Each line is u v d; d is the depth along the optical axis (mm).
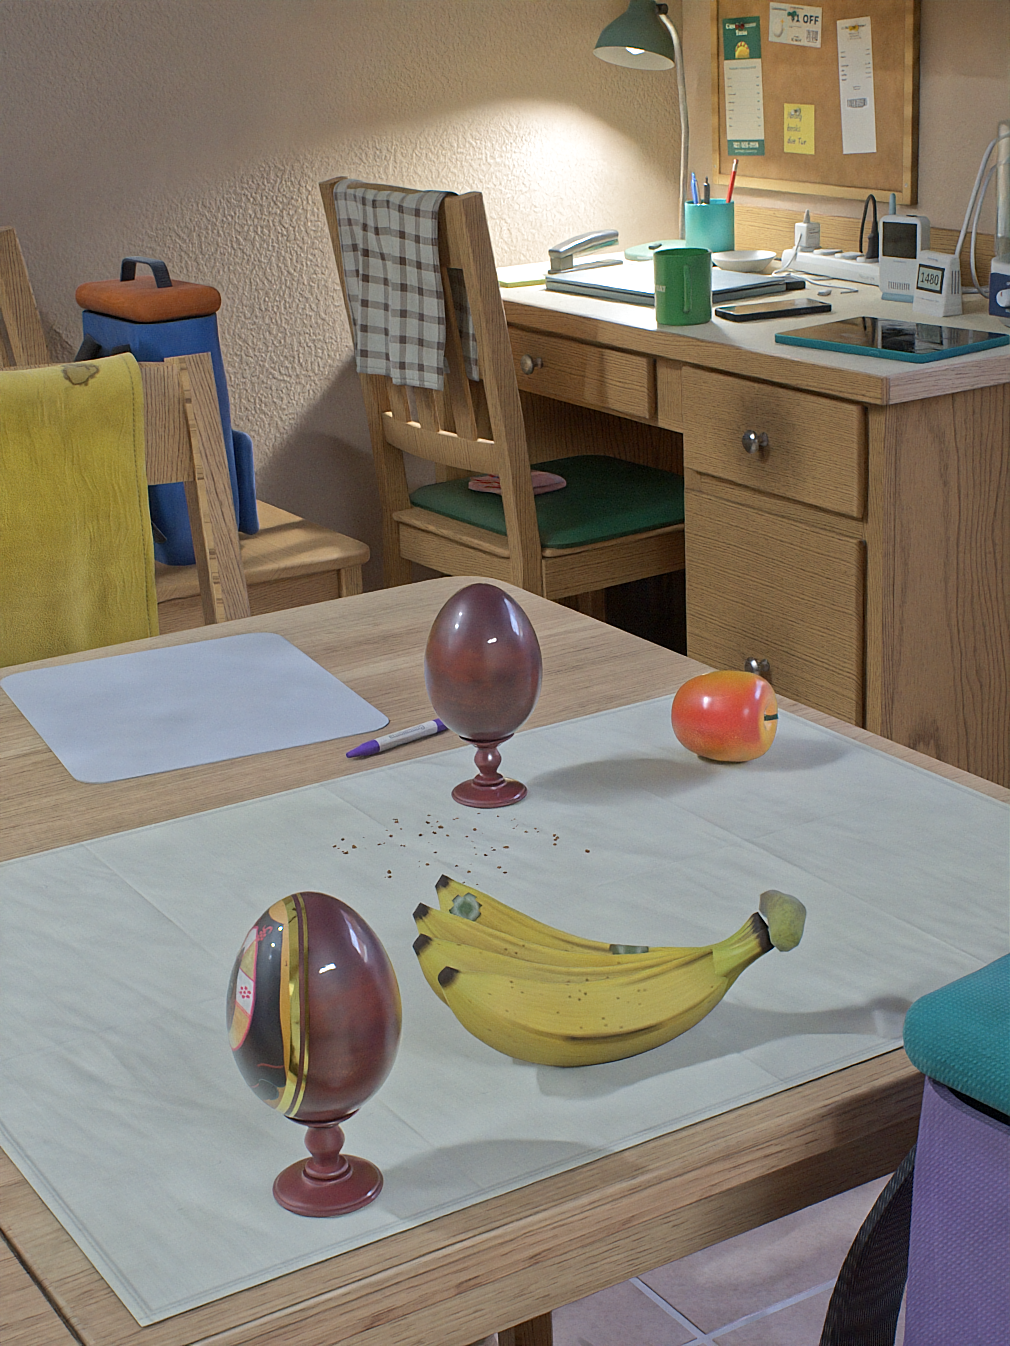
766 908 1077
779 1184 1111
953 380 2666
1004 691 2893
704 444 2960
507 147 3600
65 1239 937
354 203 3104
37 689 1649
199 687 1637
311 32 3370
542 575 3120
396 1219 938
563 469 3488
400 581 3407
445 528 3252
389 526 3377
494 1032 1021
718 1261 2205
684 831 1332
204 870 1307
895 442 2685
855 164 3395
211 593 1848
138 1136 1014
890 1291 1041
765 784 1400
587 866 1288
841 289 3264
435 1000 1132
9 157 3174
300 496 3560
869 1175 1144
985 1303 908
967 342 2740
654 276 3023
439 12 3475
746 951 1065
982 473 2774
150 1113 1034
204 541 1838
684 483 3057
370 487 3624
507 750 1480
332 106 3419
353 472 3600
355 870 1297
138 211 3296
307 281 3471
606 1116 1013
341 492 3598
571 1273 1051
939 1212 922
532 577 3110
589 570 3159
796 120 3493
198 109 3306
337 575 3128
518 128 3602
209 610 1859
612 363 3113
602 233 3566
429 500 3356
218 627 1786
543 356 3268
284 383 3495
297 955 902
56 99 3189
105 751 1512
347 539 3176
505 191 3619
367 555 3128
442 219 2953
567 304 3241
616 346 3135
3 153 3168
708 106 3702
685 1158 979
